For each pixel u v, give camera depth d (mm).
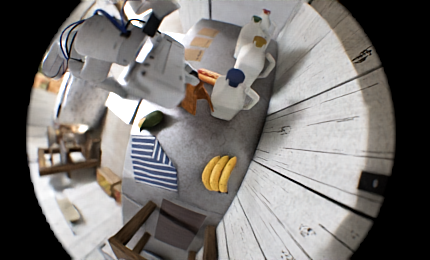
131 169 431
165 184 427
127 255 95
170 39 163
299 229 86
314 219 72
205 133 436
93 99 869
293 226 102
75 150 812
